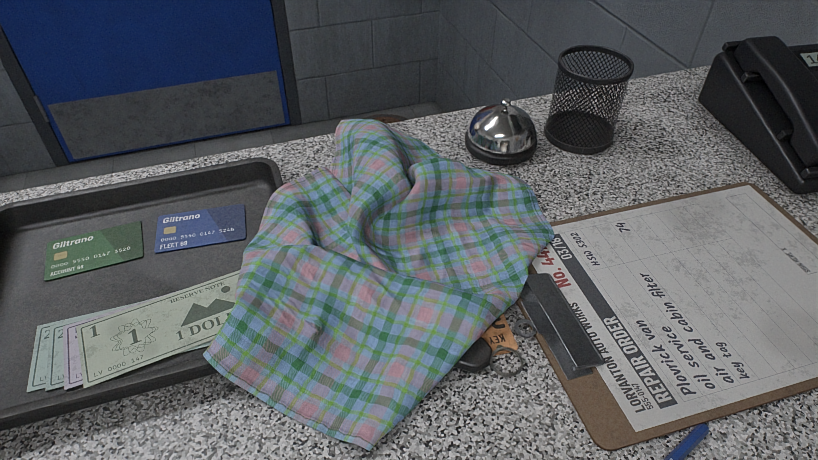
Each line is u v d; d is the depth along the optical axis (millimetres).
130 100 2121
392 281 493
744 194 618
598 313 500
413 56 2378
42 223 576
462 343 454
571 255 551
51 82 1992
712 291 519
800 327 490
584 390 446
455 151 678
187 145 2307
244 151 677
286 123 2395
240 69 2178
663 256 550
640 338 481
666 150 682
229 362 432
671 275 533
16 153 2116
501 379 457
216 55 2114
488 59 1949
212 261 544
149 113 2177
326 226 581
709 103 736
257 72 2208
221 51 2110
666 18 1132
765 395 444
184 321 489
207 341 474
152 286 521
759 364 463
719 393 444
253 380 439
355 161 585
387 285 489
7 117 2022
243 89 2234
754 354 470
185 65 2102
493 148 645
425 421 430
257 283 467
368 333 475
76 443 417
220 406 439
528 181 638
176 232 570
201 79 2155
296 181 592
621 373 457
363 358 466
